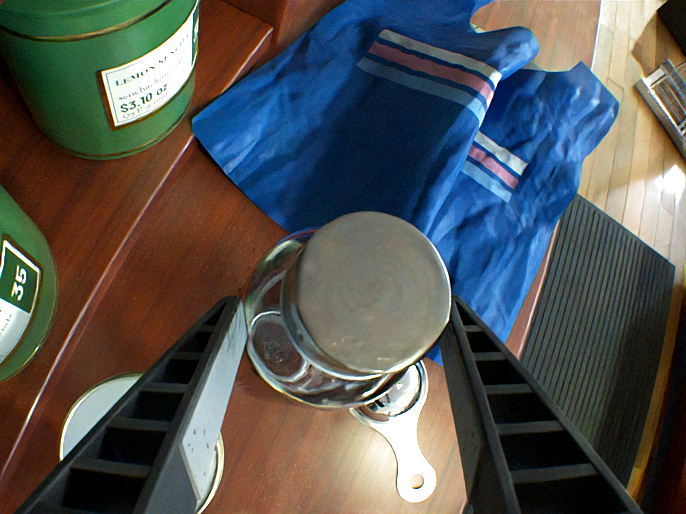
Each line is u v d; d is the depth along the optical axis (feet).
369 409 1.094
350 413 1.129
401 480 1.114
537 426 0.314
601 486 0.267
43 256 0.851
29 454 0.911
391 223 0.447
